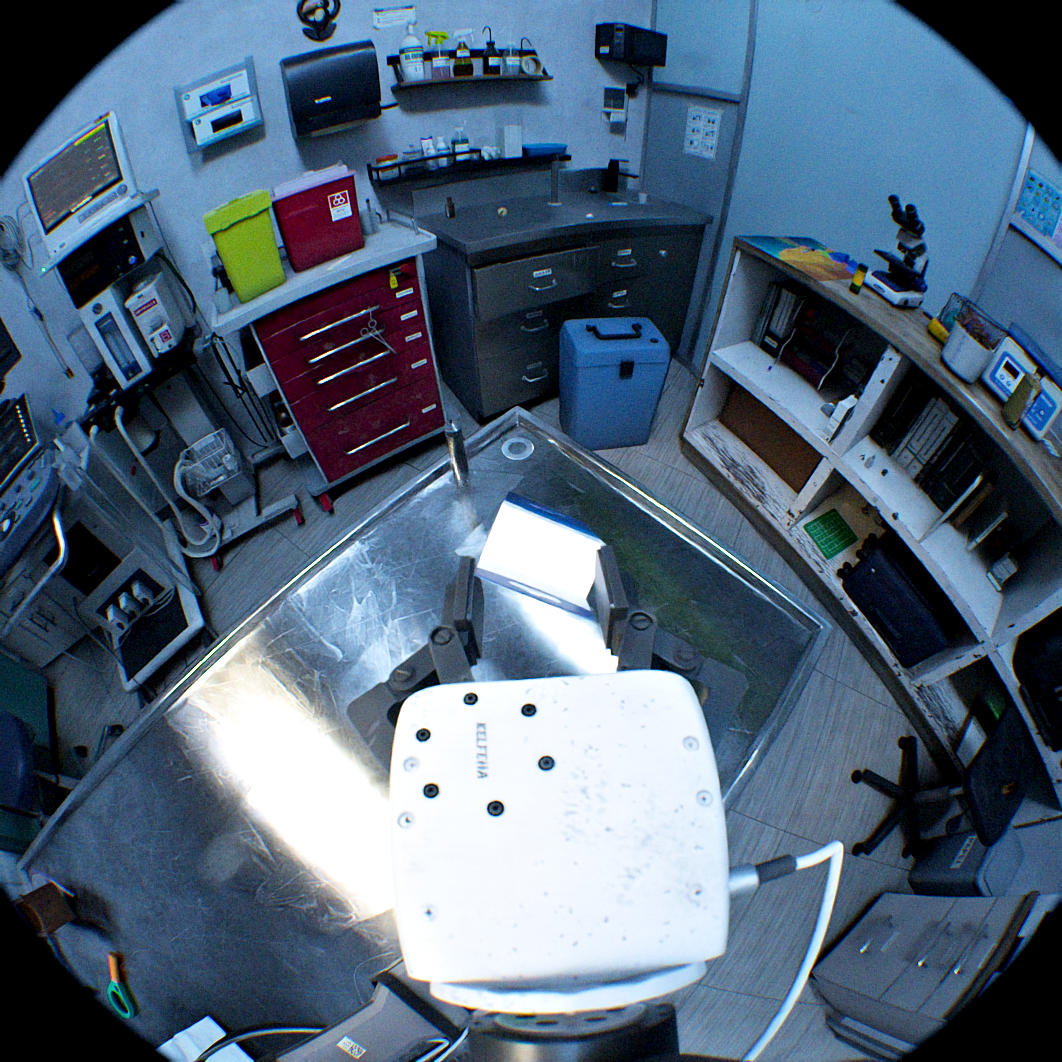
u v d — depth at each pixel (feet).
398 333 4.424
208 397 4.624
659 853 0.283
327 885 1.145
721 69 3.152
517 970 0.206
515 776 0.350
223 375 4.869
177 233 3.032
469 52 3.015
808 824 3.374
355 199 3.307
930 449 3.257
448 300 5.278
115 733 3.487
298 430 4.505
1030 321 1.927
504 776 0.351
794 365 4.474
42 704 3.180
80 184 1.211
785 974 2.315
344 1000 0.836
